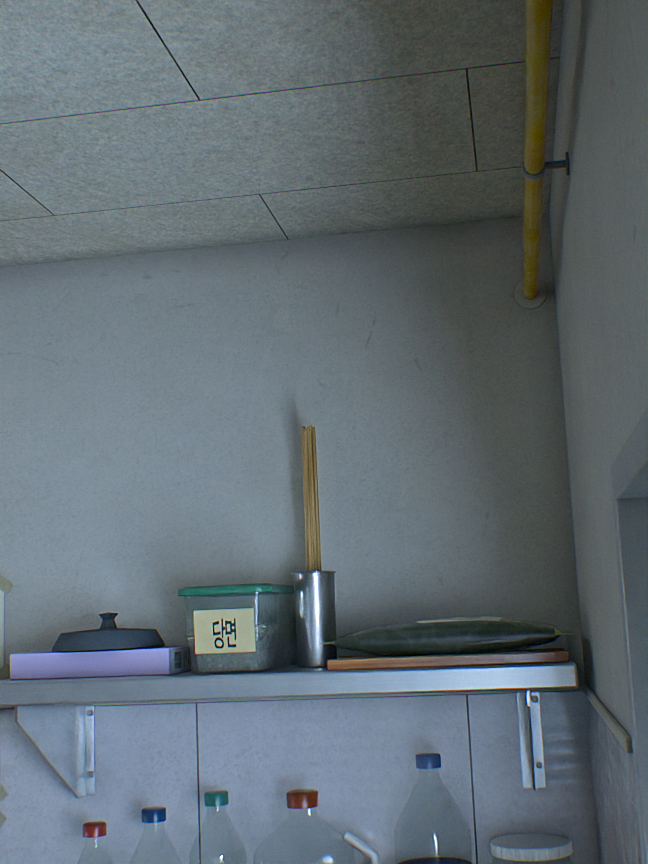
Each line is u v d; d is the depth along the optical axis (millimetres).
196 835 1664
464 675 1390
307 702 1665
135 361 1788
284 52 1187
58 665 1547
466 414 1688
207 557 1723
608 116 774
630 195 680
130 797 1689
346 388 1725
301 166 1489
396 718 1641
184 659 1577
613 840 1230
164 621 1719
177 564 1729
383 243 1748
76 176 1491
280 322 1758
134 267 1812
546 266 1700
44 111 1299
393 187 1577
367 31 1152
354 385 1723
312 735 1657
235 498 1729
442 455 1685
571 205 1202
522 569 1641
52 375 1809
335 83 1261
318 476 1712
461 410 1690
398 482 1690
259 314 1765
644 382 674
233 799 1663
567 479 1649
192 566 1725
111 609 1736
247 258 1782
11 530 1782
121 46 1160
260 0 1085
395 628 1446
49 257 1812
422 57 1210
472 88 1288
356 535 1689
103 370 1795
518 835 1556
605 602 1107
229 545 1720
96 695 1464
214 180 1524
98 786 1700
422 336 1716
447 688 1391
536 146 1131
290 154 1449
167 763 1687
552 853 1467
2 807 1720
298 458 1721
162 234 1727
